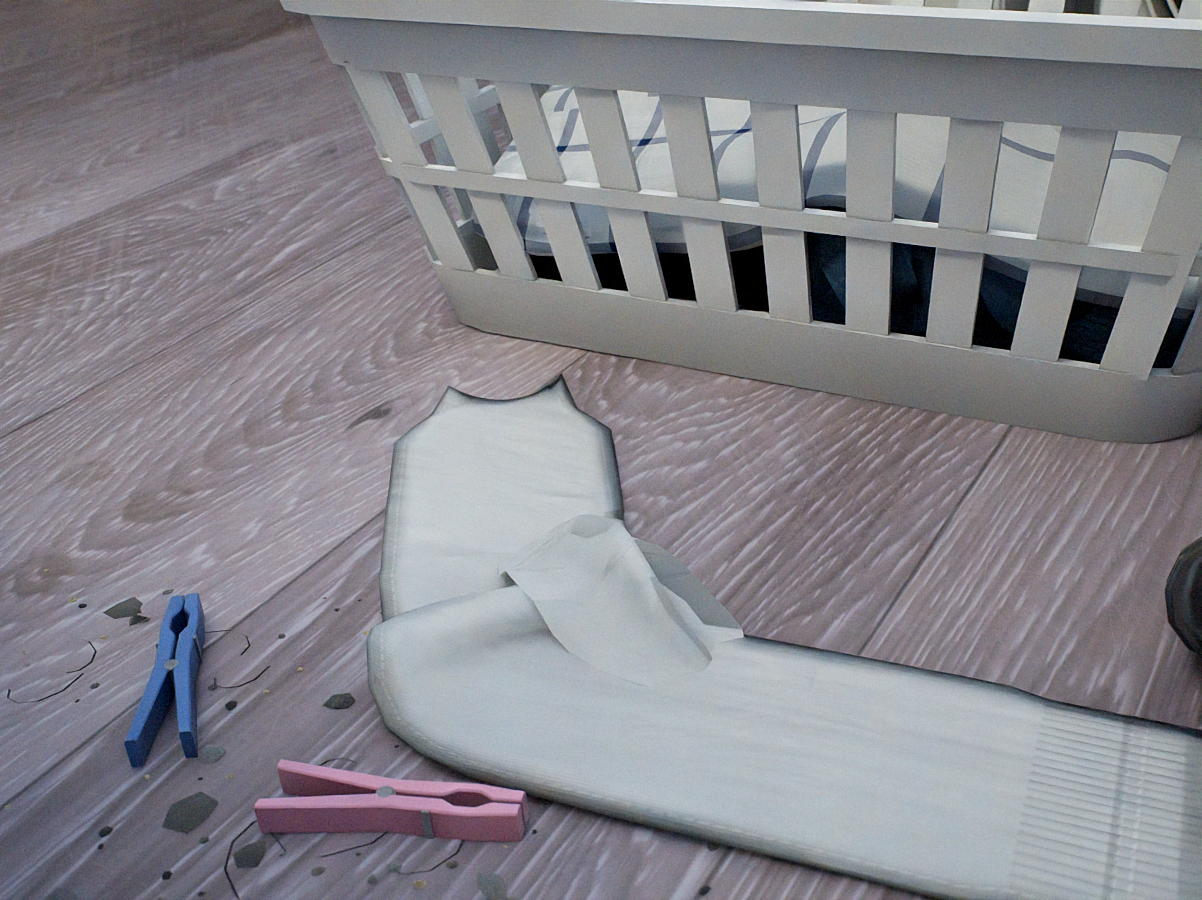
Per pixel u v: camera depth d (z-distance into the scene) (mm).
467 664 424
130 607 470
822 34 461
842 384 567
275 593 474
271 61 1156
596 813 373
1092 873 338
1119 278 504
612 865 356
